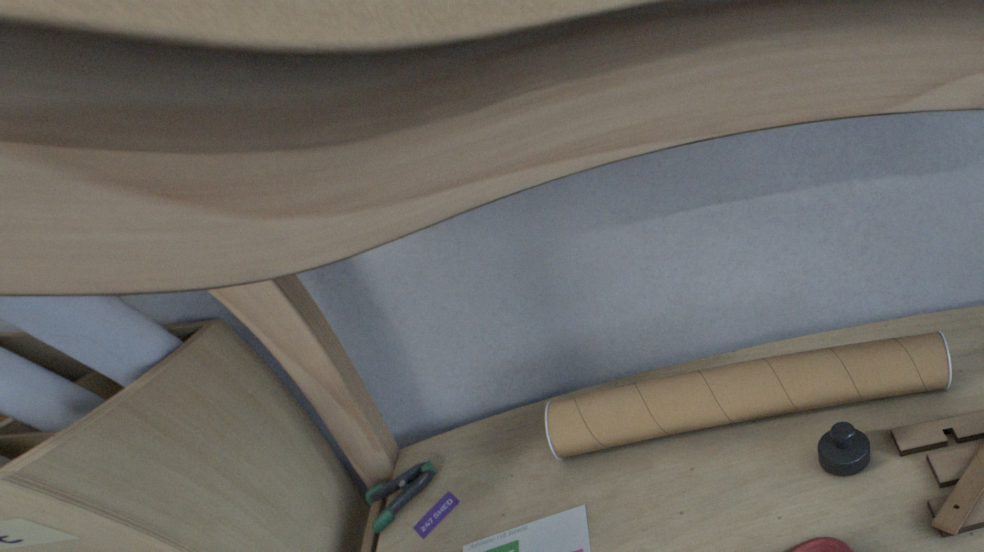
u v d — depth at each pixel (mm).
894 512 704
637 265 794
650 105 210
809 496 717
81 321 493
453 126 183
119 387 588
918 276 944
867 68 224
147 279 185
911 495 717
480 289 727
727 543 680
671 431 748
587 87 194
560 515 702
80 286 183
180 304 577
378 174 184
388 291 663
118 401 475
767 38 202
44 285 181
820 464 738
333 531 743
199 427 531
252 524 574
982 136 787
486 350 799
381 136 176
